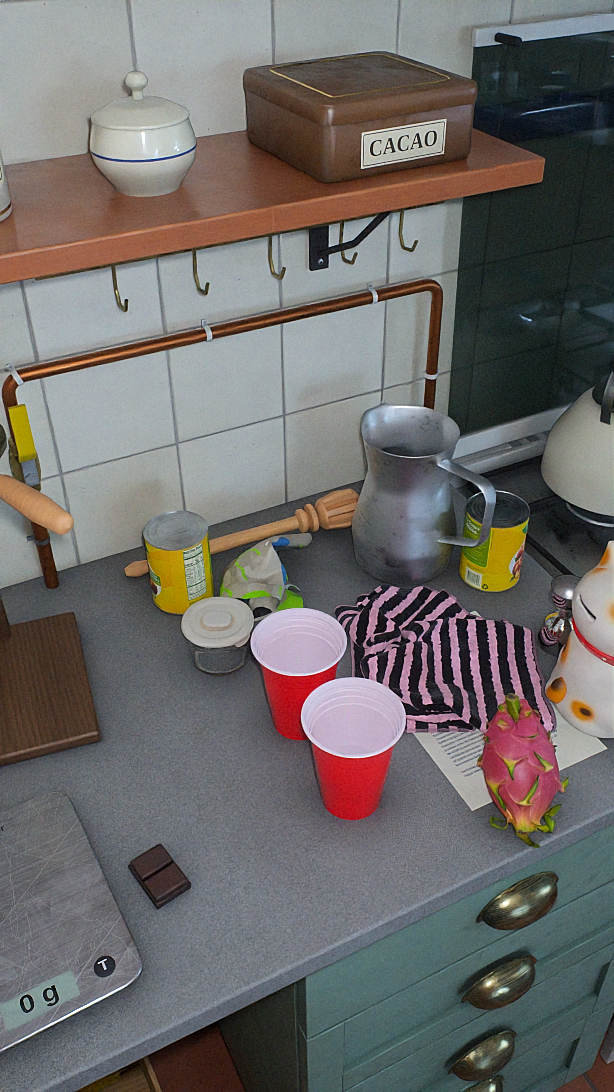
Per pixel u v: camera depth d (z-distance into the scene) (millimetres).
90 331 1068
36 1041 755
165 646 1105
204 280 1098
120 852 889
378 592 1110
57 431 1119
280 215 825
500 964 1087
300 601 1136
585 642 941
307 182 868
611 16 1108
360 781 866
